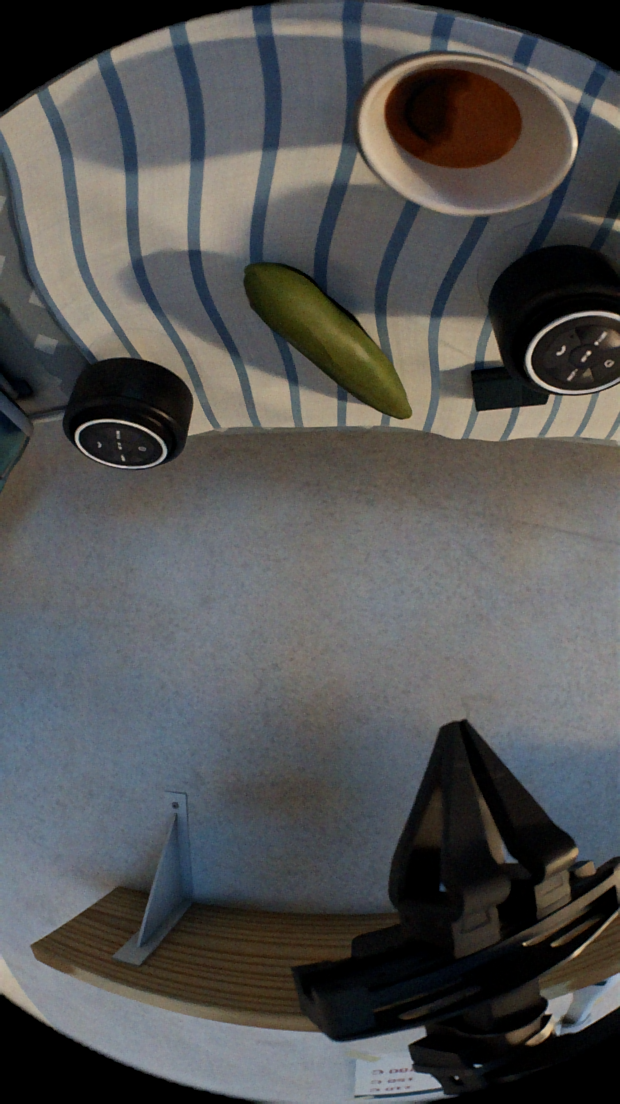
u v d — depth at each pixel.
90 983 0.142
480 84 0.078
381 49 0.077
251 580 0.405
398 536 0.418
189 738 0.361
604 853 0.316
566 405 0.317
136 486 0.436
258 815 0.340
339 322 0.216
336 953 0.235
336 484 0.435
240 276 0.209
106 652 0.383
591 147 0.109
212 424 0.352
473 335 0.254
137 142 0.115
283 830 0.336
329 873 0.323
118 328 0.235
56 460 0.449
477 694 0.373
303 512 0.426
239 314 0.239
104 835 0.326
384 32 0.066
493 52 0.068
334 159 0.141
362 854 0.329
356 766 0.355
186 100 0.098
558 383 0.203
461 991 0.093
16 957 0.242
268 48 0.075
